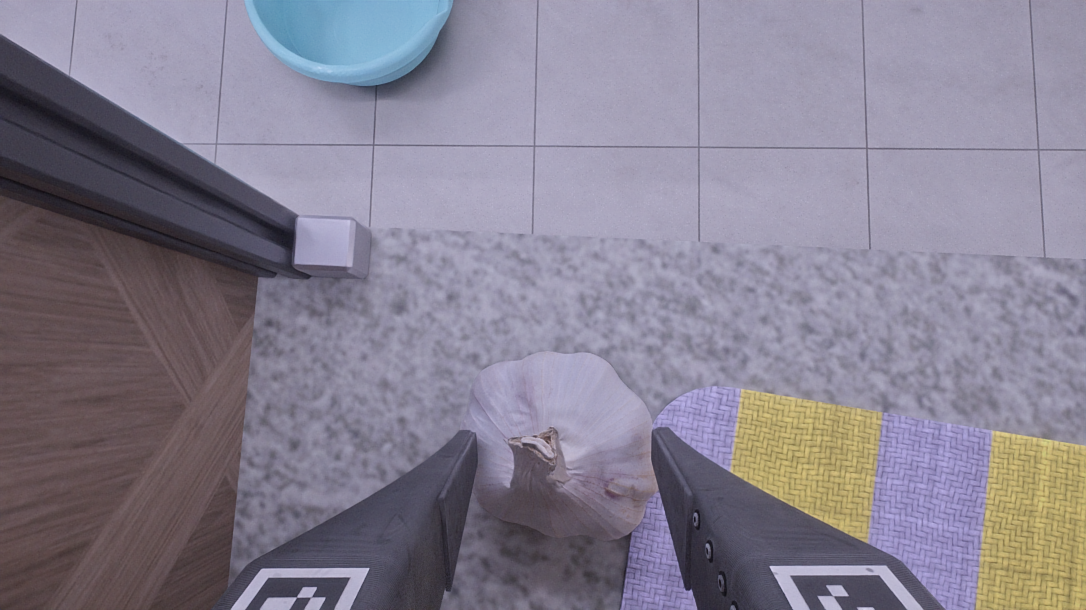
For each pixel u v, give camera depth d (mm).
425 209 1040
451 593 188
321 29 1075
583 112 1045
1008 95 1019
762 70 1040
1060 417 186
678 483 116
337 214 1045
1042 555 180
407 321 196
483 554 189
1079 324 188
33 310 115
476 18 1069
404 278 198
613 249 196
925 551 182
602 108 1044
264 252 166
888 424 185
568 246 197
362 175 1050
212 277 174
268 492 193
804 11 1047
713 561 93
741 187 1022
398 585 83
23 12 1105
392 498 107
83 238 126
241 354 192
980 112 1018
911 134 1019
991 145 1012
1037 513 181
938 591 180
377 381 195
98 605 136
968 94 1022
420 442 193
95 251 130
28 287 114
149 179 125
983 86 1022
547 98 1050
